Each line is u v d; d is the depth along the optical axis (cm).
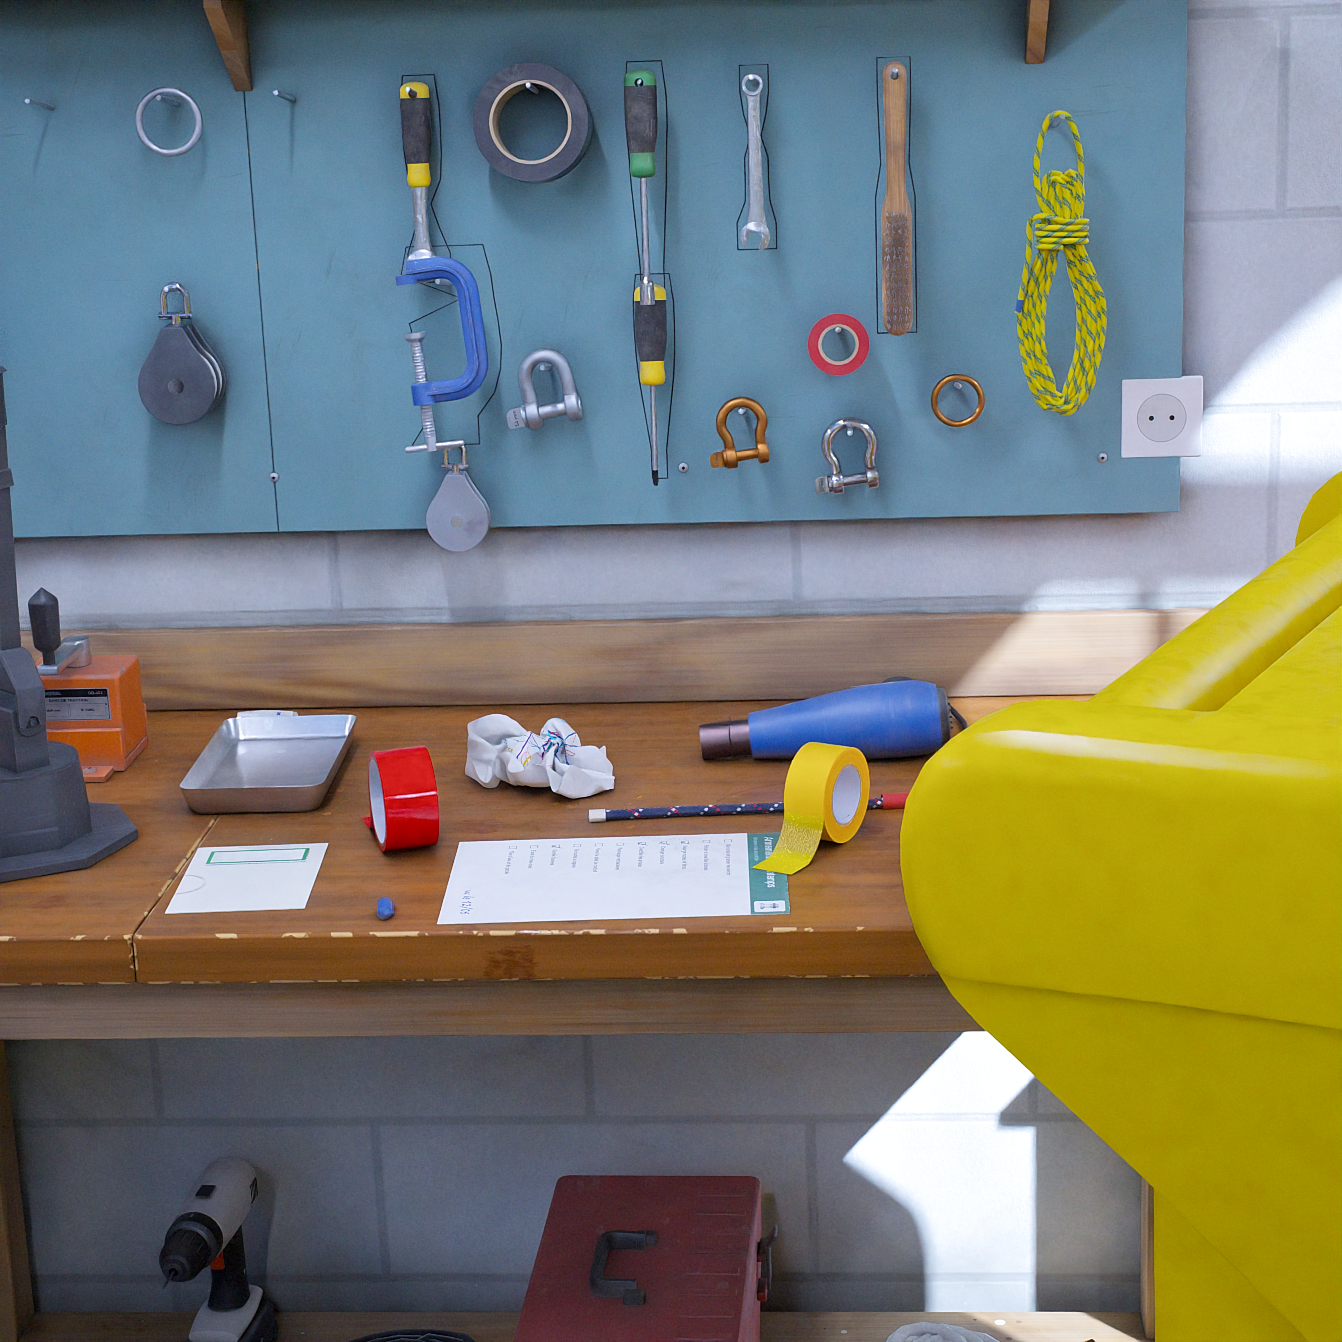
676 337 270.5
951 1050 293.3
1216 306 269.4
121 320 273.9
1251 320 269.6
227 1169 289.1
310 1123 300.9
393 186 268.3
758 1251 279.9
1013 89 261.7
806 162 264.9
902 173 258.9
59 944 220.8
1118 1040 133.5
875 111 263.1
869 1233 300.0
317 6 264.0
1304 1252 131.4
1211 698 152.3
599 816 244.1
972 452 271.7
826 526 278.3
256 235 270.6
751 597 280.9
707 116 264.4
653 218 267.4
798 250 267.3
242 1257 291.2
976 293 267.3
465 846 238.9
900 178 259.0
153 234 271.3
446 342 272.3
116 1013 228.7
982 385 269.8
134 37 266.0
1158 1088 133.0
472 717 279.8
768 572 280.0
